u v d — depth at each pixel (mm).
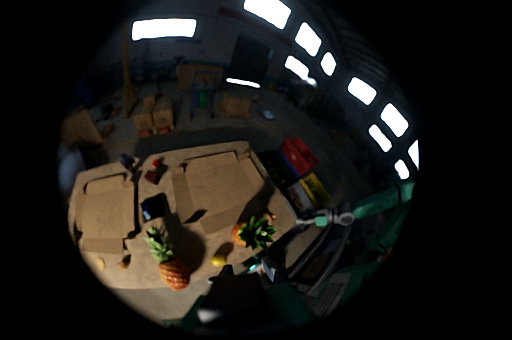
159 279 216
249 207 543
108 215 279
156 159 587
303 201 1262
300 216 1179
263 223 286
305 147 1591
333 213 297
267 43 4879
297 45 5194
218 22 3033
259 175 691
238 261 364
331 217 295
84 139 805
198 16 2380
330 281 162
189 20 2455
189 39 3410
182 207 453
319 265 634
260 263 631
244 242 340
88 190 269
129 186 426
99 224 223
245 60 5970
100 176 365
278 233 487
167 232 369
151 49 2871
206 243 390
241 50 5218
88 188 273
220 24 3175
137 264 218
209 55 4685
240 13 2733
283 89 7258
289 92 6788
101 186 331
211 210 494
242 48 5127
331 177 2274
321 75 8515
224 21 3056
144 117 1442
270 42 4834
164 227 378
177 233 382
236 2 2014
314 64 7080
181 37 3126
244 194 596
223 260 322
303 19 2983
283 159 1656
